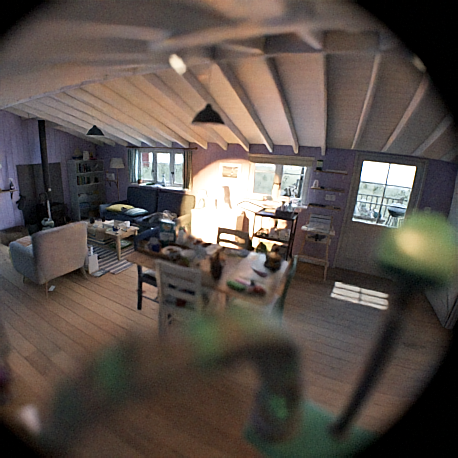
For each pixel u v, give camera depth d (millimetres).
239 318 434
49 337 2192
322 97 2019
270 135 3525
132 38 1097
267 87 2262
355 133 2814
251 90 2379
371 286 3343
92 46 930
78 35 862
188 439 1416
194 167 4692
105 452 1285
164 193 5022
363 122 2271
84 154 5456
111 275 3420
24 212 4636
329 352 2164
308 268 3885
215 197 4456
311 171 3706
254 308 485
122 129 4150
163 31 735
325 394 1734
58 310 2597
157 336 371
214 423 1529
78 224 2920
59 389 342
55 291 2945
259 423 730
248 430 750
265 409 747
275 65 1893
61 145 5084
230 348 377
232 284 1833
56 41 795
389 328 564
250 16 1034
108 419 322
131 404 334
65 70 1221
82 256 3114
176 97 2755
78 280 3237
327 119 2640
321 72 1678
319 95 2193
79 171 5358
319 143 3426
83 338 2228
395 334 556
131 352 350
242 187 4323
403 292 527
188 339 370
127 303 2813
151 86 2412
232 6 861
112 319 2528
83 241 3051
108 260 3864
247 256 2424
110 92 2862
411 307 520
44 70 1123
